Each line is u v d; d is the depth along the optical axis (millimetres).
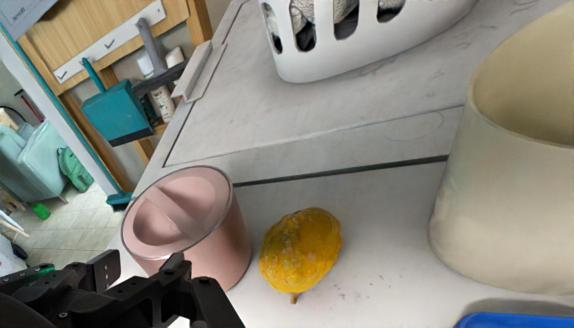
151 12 772
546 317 156
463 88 265
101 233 2146
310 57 353
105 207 2308
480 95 162
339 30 339
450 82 275
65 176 2571
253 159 371
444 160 249
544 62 157
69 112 1247
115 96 991
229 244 243
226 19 644
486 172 144
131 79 1065
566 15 141
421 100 282
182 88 535
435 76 287
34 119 4633
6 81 4153
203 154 435
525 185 132
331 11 303
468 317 173
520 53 152
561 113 173
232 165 388
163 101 1025
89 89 1177
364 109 314
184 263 161
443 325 192
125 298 97
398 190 252
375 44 321
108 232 2101
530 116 178
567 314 165
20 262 2268
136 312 101
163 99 1019
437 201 195
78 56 968
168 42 905
